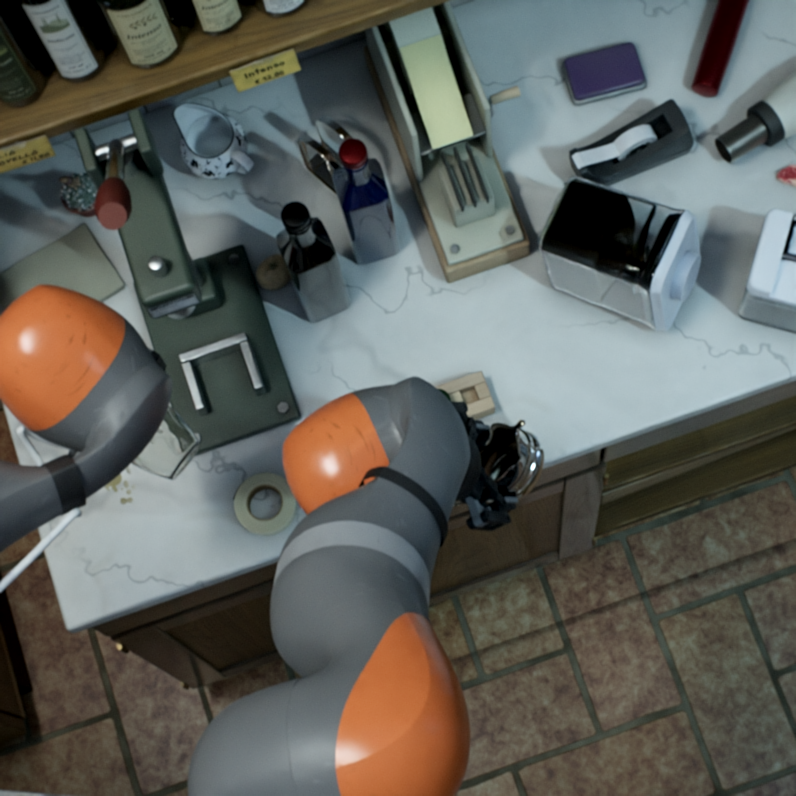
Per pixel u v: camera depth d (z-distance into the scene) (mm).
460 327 2166
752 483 2998
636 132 2151
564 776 2887
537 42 2264
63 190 2189
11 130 1752
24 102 1749
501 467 1944
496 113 2241
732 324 2141
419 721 1264
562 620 2959
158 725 2959
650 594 2959
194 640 2515
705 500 2998
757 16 2251
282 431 2146
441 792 1276
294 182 2235
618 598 2961
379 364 2160
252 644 2694
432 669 1308
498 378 2144
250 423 2137
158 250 1777
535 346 2152
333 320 2180
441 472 1548
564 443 2116
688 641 2933
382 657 1313
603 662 2934
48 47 1686
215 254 2201
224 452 2144
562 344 2150
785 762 2868
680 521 2989
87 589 2110
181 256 1775
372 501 1491
